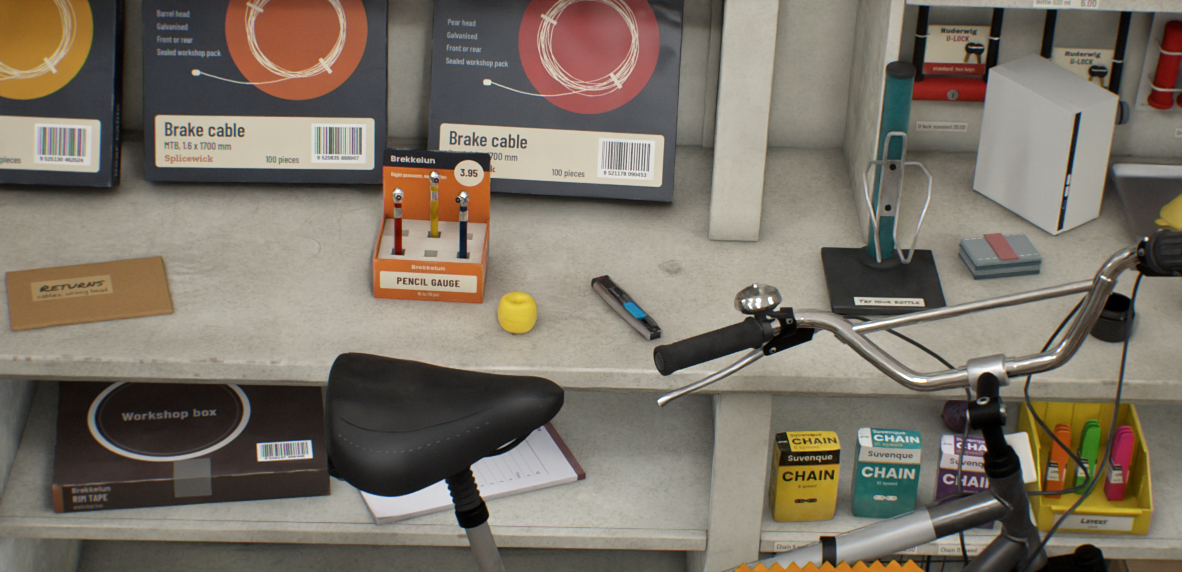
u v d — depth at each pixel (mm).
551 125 3220
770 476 3144
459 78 3216
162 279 3045
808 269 3144
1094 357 2990
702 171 3361
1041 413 3284
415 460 2478
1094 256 3204
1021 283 3136
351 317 2998
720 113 3098
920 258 3149
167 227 3168
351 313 3006
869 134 3181
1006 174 3283
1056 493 2661
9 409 3146
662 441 3282
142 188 3254
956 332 3027
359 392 2520
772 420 3337
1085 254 3208
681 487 3193
